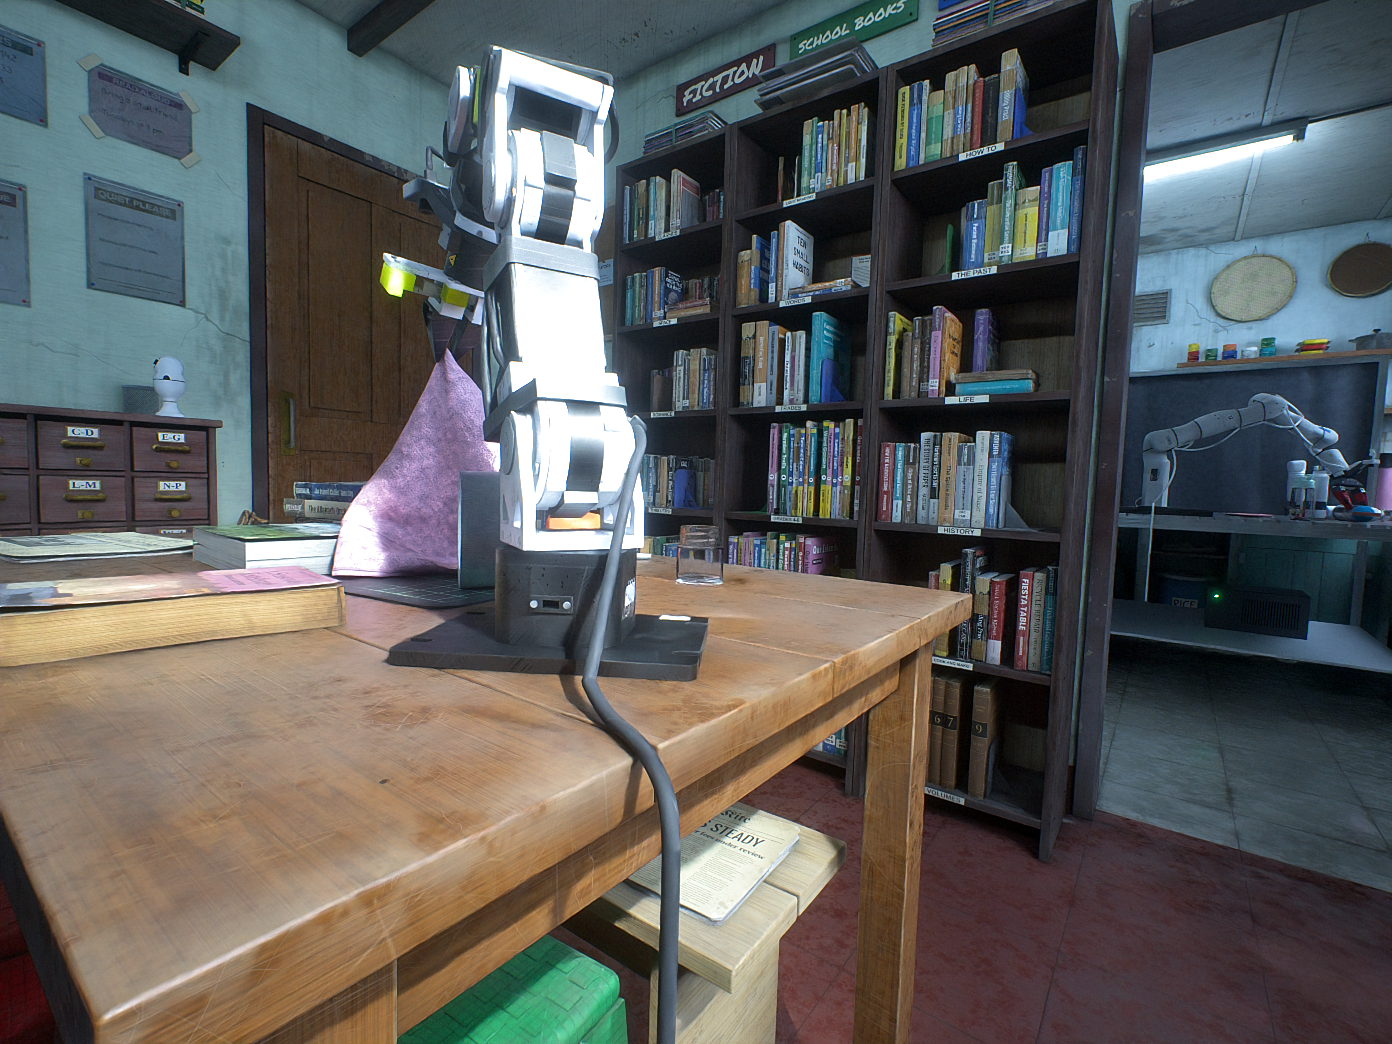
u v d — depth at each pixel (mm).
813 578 762
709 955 569
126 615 376
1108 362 1602
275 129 2151
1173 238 3954
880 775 673
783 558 1873
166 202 1942
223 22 2025
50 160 1740
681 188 2057
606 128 2617
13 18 1670
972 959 1157
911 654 649
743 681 358
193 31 1832
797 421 2107
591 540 395
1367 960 1186
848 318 1934
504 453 408
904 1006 685
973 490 1557
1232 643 2737
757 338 1910
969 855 1487
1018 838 1566
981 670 1543
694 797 375
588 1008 525
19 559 683
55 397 1777
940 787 1628
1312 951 1205
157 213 1924
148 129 1896
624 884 664
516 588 383
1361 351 3499
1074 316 1646
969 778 1585
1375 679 3074
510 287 430
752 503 2110
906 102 1616
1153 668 3146
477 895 199
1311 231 3749
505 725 285
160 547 800
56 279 1764
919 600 635
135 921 156
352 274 2382
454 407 682
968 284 1579
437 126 2613
